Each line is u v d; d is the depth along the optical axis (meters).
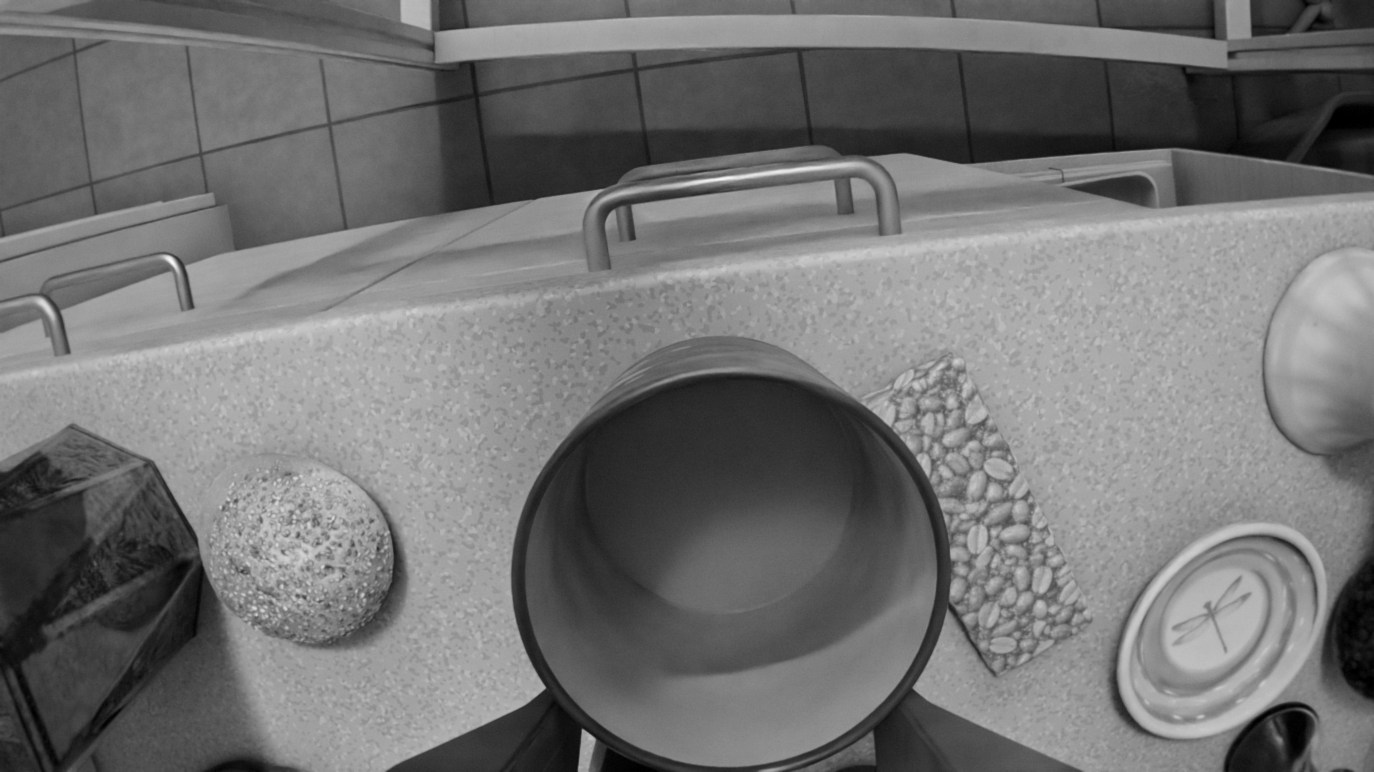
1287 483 0.326
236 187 1.208
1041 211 0.481
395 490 0.335
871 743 0.356
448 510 0.337
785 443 0.265
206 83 1.173
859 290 0.313
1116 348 0.315
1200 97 1.137
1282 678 0.324
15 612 0.232
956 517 0.316
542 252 0.576
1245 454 0.323
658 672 0.220
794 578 0.268
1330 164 1.069
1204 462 0.324
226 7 0.553
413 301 0.333
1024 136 1.163
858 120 1.167
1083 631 0.342
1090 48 1.001
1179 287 0.309
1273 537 0.311
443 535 0.339
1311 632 0.317
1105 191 1.022
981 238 0.309
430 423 0.329
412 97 1.175
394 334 0.321
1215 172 0.951
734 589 0.269
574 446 0.173
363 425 0.330
